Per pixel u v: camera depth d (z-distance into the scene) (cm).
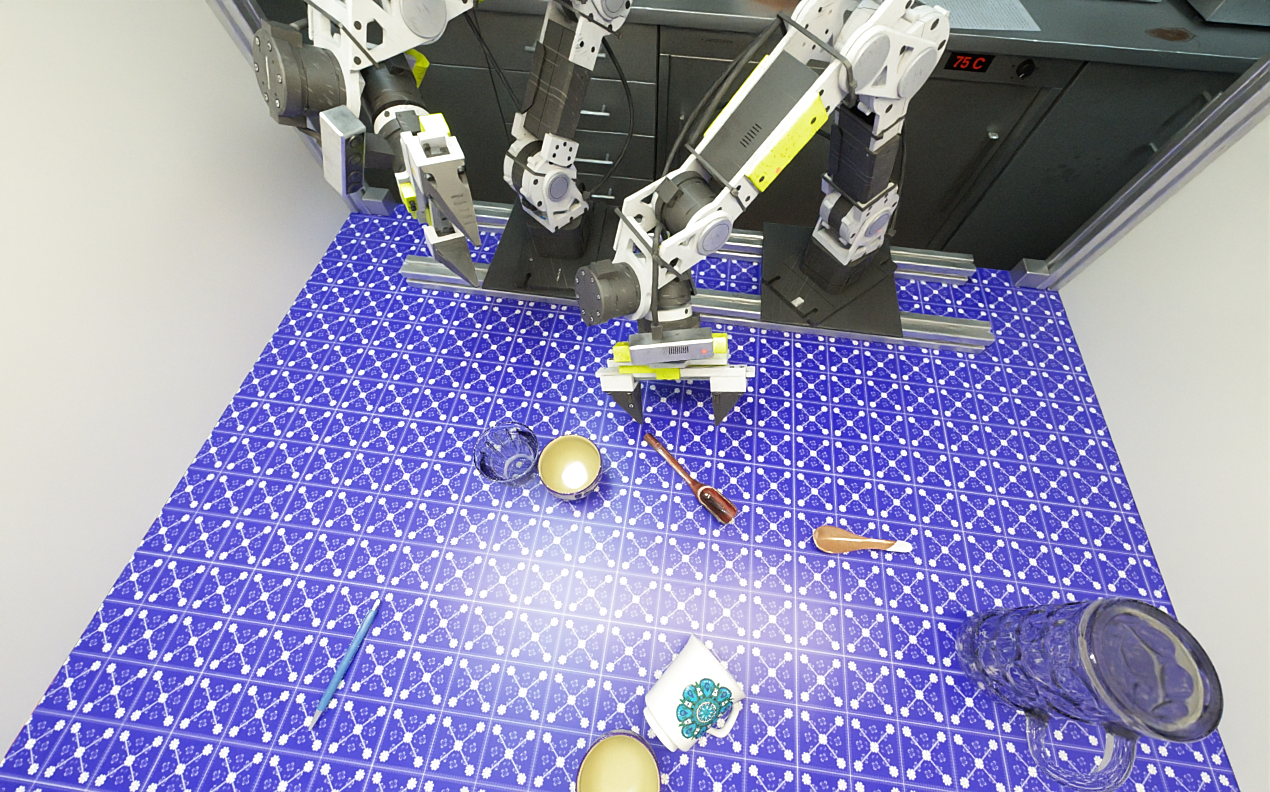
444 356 74.7
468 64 121.3
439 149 39.3
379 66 41.4
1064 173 128.1
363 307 79.0
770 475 66.4
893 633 57.2
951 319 75.4
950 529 63.3
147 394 58.9
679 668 49.6
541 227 72.0
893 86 42.6
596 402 71.4
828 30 41.5
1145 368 66.5
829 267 72.0
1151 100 110.2
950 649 56.5
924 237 157.2
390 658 54.8
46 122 46.9
